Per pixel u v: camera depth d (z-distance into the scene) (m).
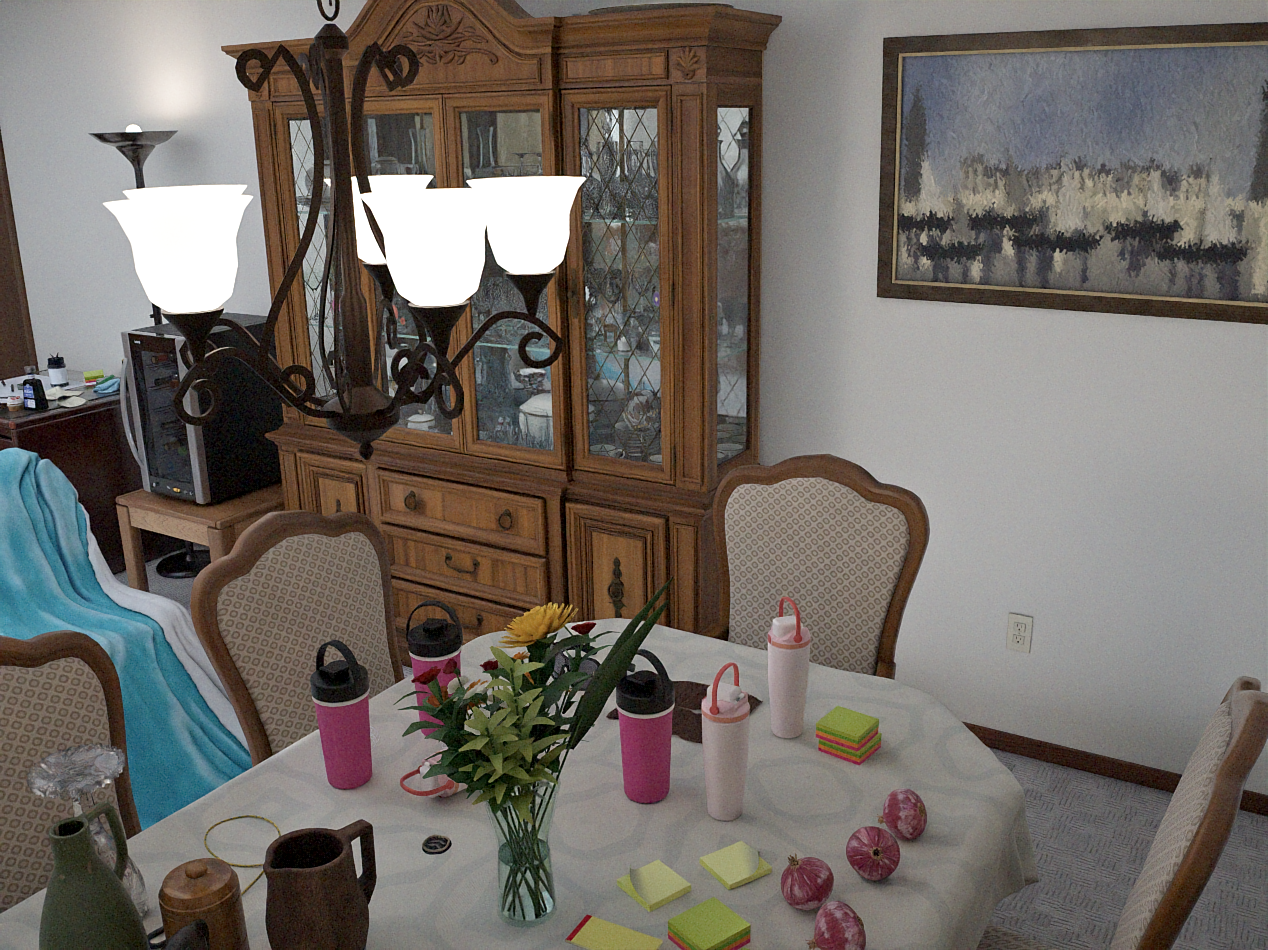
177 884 1.450
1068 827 3.062
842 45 3.160
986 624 3.379
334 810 1.849
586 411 3.491
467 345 1.514
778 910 1.595
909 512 2.495
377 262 1.639
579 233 3.336
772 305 3.476
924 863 1.685
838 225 3.302
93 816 1.414
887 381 3.347
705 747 1.774
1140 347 2.957
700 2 3.344
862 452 3.446
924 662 3.517
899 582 2.510
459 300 1.248
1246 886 2.800
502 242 1.465
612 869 1.691
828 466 2.594
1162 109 2.766
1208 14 2.681
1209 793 1.381
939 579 3.421
